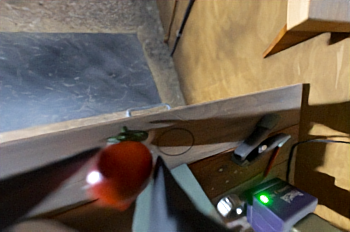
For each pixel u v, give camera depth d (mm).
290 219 165
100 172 66
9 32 610
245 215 252
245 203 240
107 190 62
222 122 163
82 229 127
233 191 214
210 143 165
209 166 175
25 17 618
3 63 628
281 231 168
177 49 764
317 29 134
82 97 788
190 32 553
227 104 158
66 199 114
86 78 771
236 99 162
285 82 270
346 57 181
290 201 190
